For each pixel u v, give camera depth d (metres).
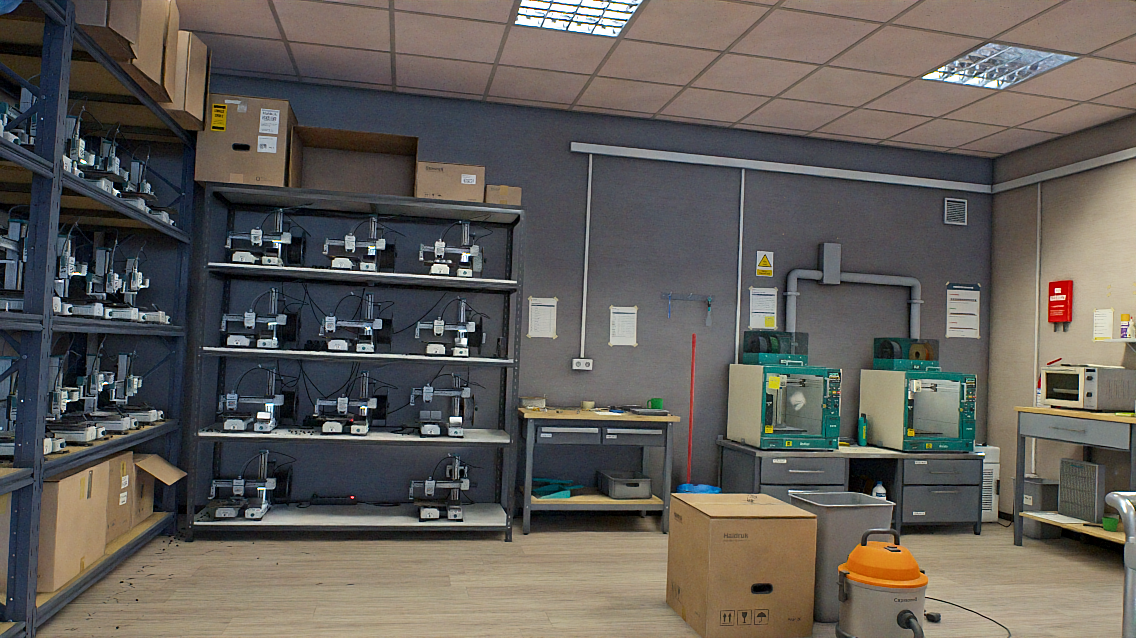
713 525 3.145
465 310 4.863
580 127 5.518
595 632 3.172
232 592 3.452
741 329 5.728
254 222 5.057
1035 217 5.752
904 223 6.028
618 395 5.526
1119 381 4.735
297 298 5.100
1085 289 5.287
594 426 4.926
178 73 3.856
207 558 3.961
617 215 5.557
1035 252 5.738
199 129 4.218
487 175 5.375
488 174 5.377
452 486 4.760
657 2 3.745
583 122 5.524
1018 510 5.026
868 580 2.926
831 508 3.372
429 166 4.704
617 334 5.534
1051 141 5.633
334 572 3.834
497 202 4.831
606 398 5.507
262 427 4.383
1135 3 3.482
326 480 5.108
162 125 4.084
